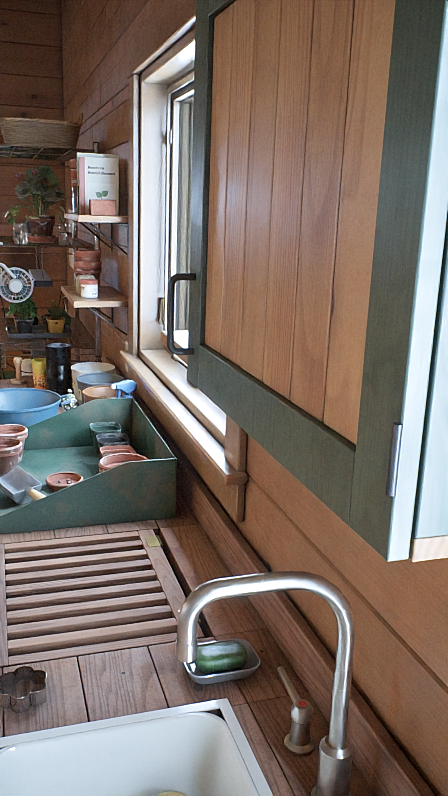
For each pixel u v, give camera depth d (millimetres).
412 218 448
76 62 3921
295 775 970
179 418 1811
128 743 1046
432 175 431
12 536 1631
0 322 3772
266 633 1293
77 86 3925
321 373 601
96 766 1039
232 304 821
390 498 488
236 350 814
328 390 590
